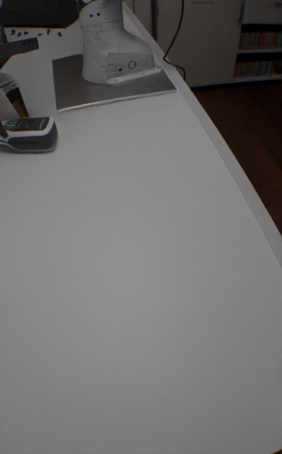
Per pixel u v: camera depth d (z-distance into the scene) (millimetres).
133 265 506
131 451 356
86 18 659
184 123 702
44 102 770
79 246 527
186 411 383
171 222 550
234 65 2066
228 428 368
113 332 446
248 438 358
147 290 482
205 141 666
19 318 458
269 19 1799
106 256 516
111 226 548
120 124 704
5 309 466
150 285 486
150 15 1527
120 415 382
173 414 382
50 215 565
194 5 1645
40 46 981
